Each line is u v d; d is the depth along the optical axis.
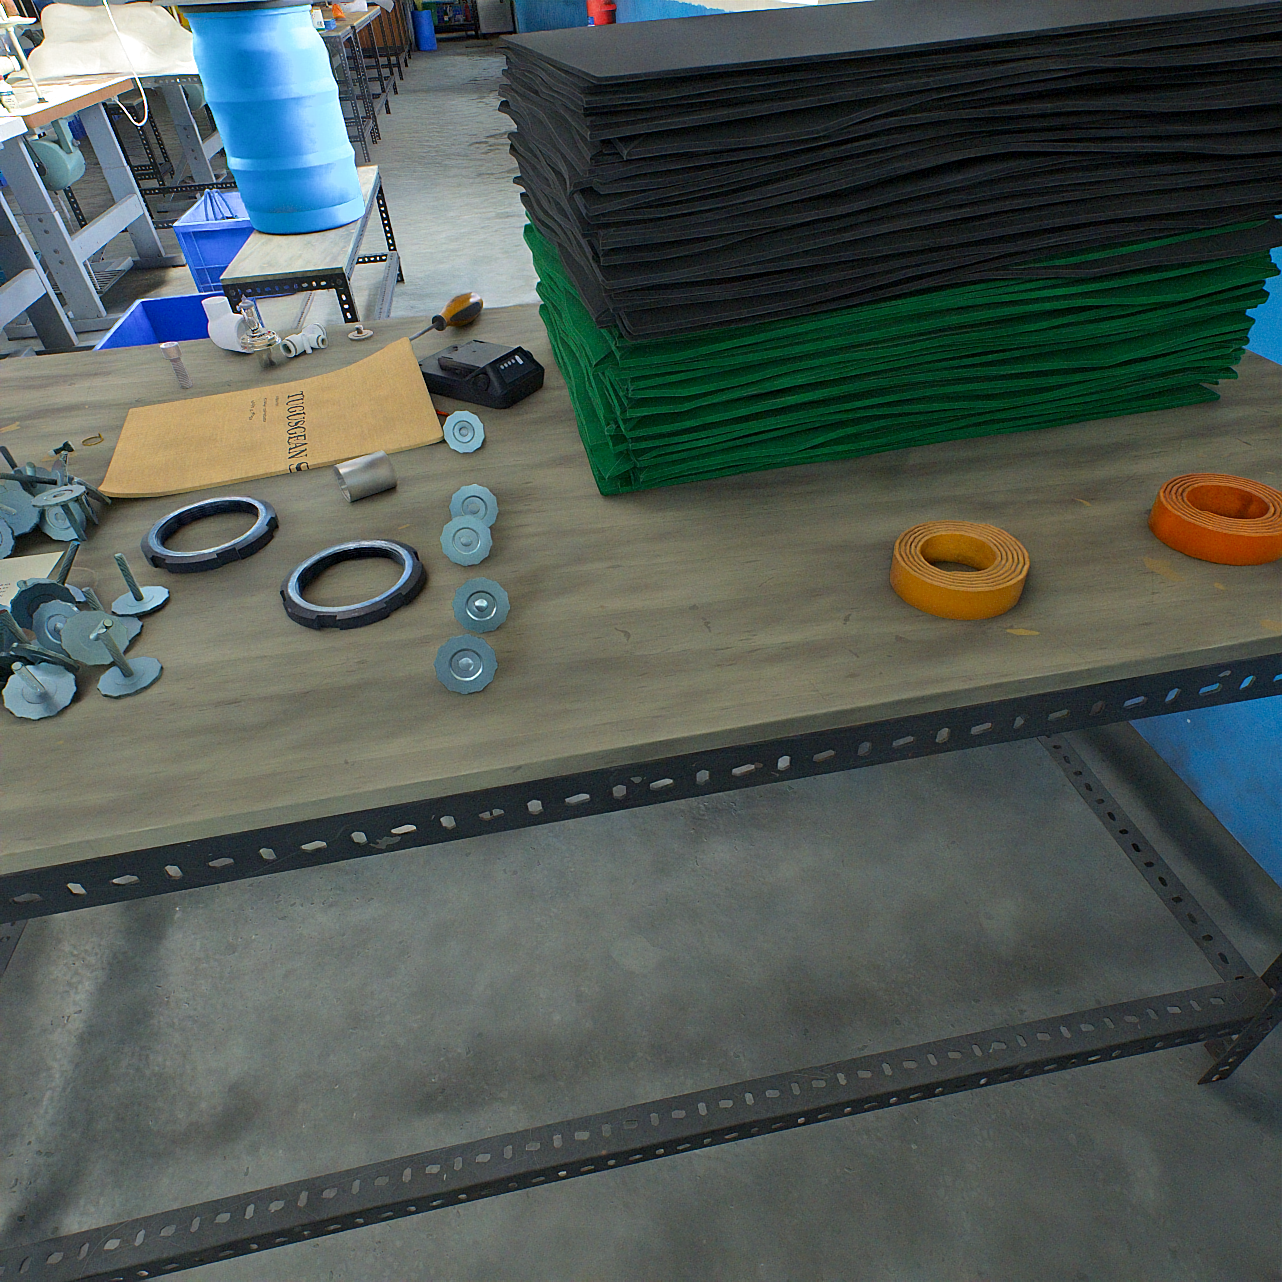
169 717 0.502
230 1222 0.810
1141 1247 0.893
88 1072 1.098
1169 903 1.010
